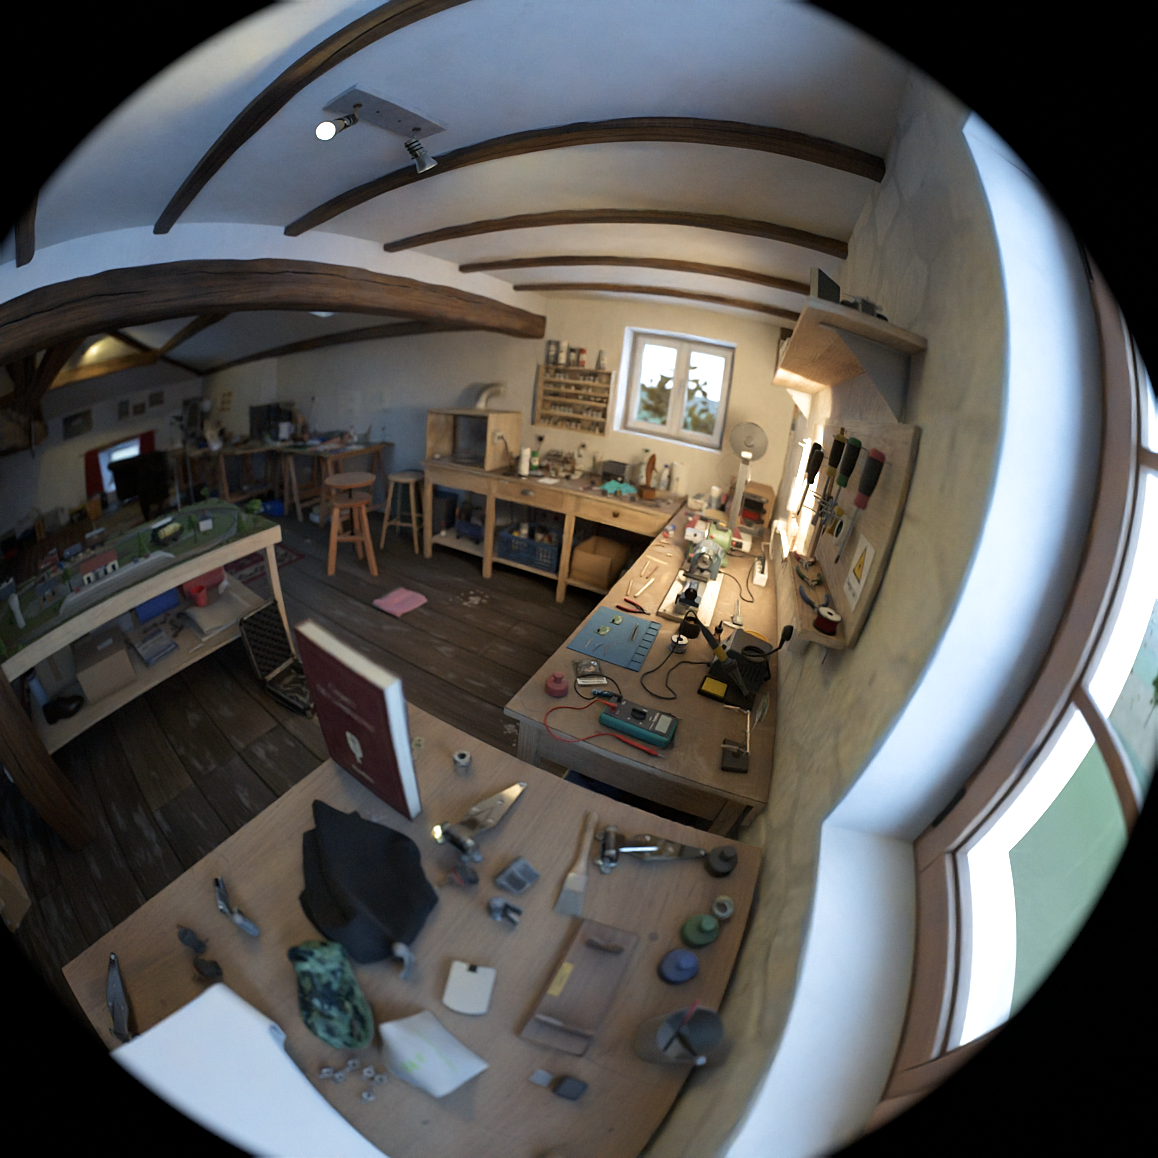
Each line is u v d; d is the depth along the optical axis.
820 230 0.734
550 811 0.626
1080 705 0.119
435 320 2.101
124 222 0.365
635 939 0.413
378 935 0.359
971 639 0.274
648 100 0.387
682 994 0.334
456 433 3.276
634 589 1.487
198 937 0.273
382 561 3.335
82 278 0.364
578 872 0.517
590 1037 0.278
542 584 3.242
